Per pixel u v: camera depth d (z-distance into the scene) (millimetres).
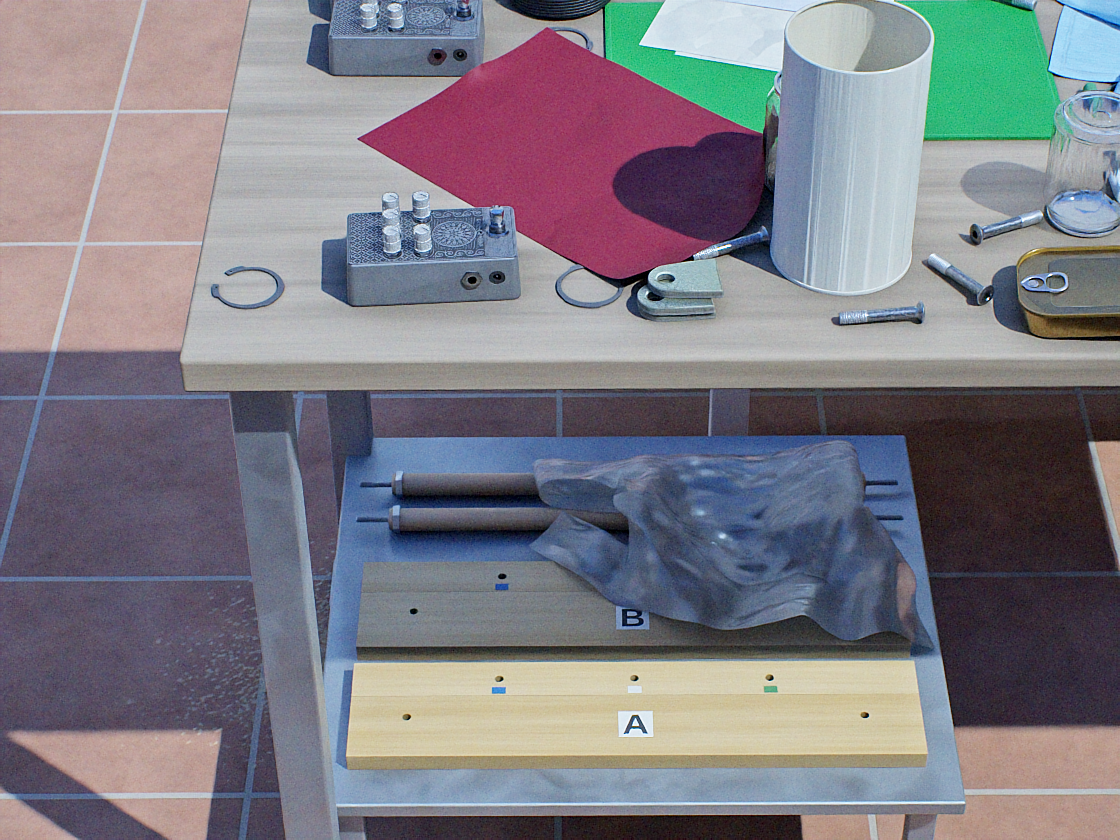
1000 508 2602
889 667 2122
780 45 1905
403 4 1894
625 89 1858
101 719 2378
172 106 3222
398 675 2119
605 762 2052
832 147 1586
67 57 3319
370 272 1639
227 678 2419
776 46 1904
